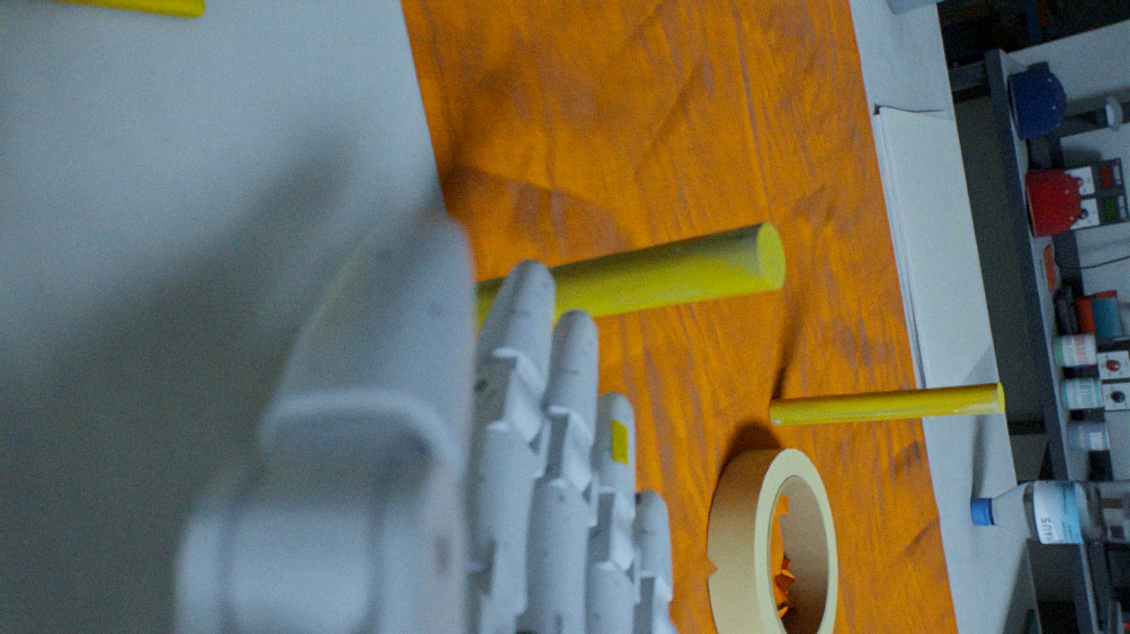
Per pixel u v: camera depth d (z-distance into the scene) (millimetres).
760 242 179
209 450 194
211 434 195
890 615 598
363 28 250
